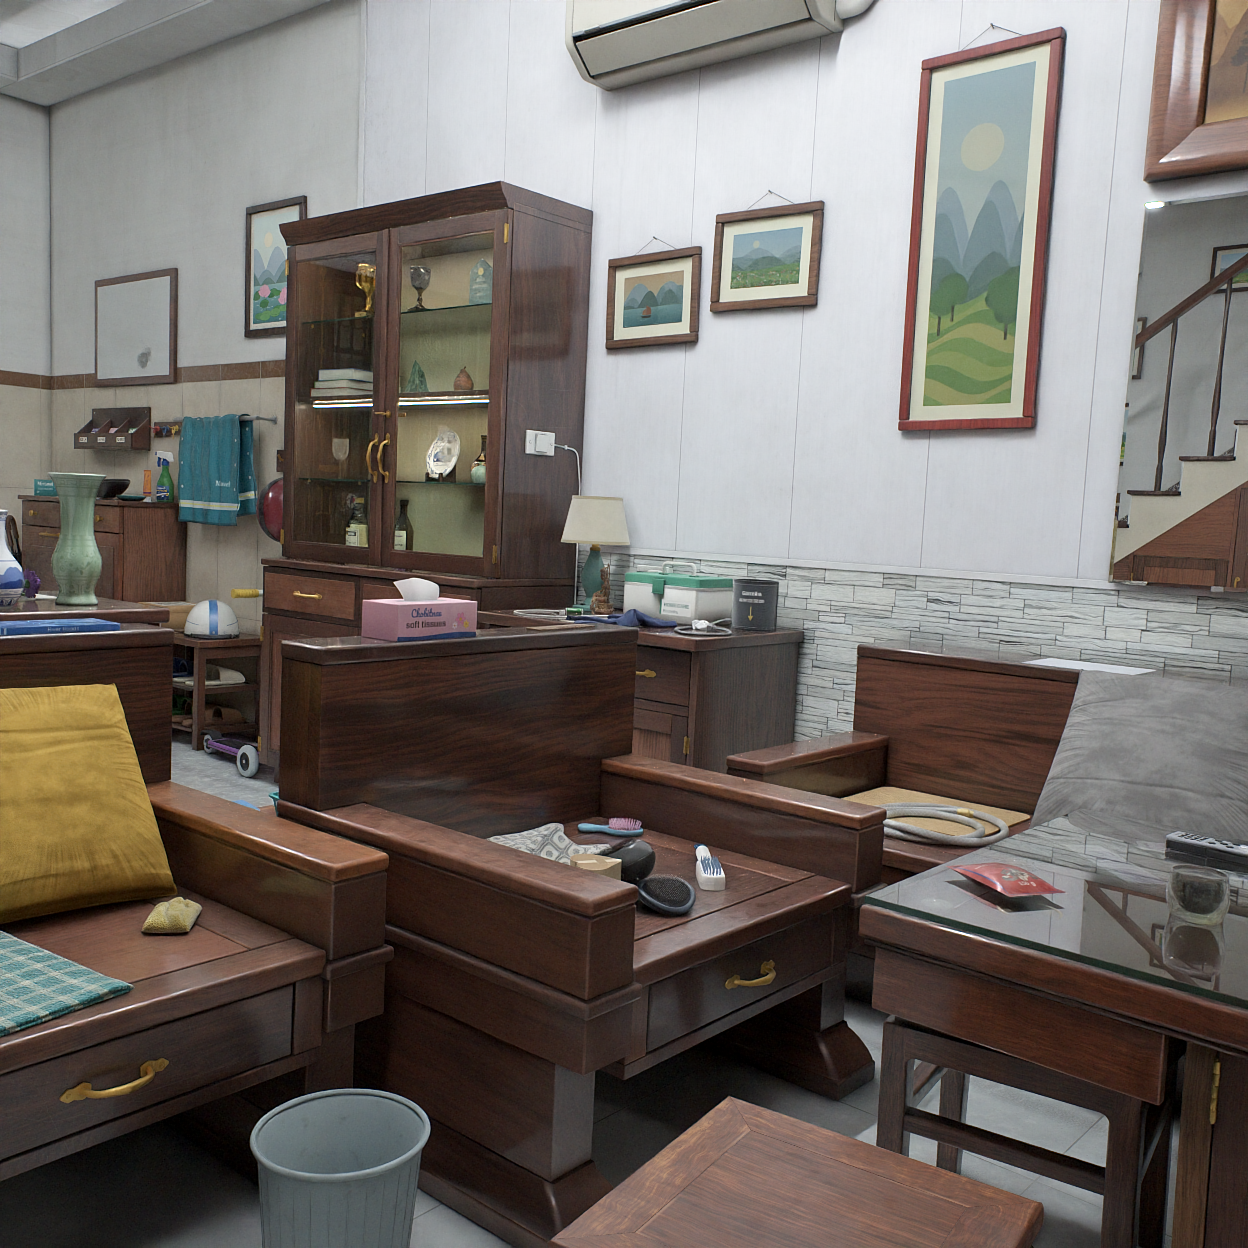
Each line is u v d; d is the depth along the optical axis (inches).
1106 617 111.99
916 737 115.05
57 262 242.15
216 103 203.94
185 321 213.00
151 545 210.46
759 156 134.59
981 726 110.83
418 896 72.46
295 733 80.06
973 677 111.15
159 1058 60.88
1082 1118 85.20
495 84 160.75
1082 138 112.04
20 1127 56.00
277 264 194.21
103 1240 66.47
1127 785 92.50
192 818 76.46
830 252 129.25
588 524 142.31
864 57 125.95
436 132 168.55
